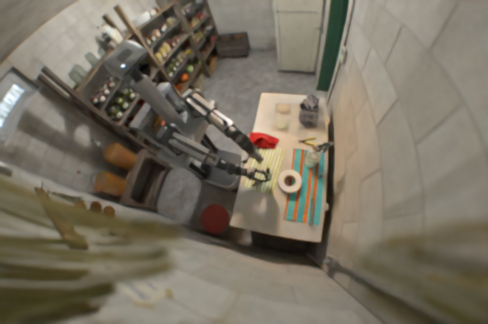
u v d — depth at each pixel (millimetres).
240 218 1042
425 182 266
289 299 438
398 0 240
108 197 1684
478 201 105
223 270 643
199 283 449
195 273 528
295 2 1478
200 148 964
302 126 1216
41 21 440
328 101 1503
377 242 431
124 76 575
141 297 262
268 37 2870
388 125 471
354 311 330
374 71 547
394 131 431
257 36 2903
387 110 473
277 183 1084
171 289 355
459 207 147
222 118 804
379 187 502
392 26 331
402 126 383
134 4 1281
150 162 2274
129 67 572
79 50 948
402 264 272
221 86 2884
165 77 1958
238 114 2503
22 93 570
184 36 2123
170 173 2337
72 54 895
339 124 1124
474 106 113
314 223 928
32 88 648
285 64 2550
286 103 1338
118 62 536
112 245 482
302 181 1051
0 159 468
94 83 1259
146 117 928
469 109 127
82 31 878
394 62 384
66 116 1047
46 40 584
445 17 112
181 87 2430
